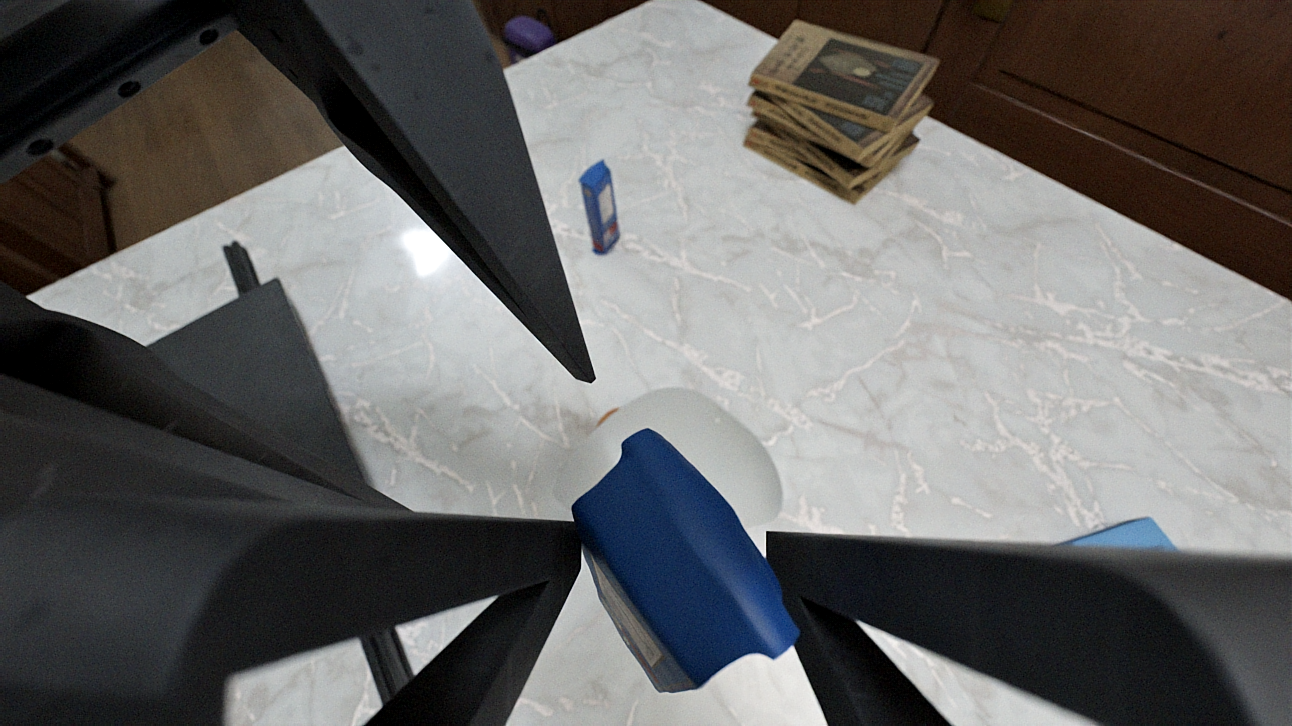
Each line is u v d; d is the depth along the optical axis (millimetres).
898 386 459
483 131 70
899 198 584
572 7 1609
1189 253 508
